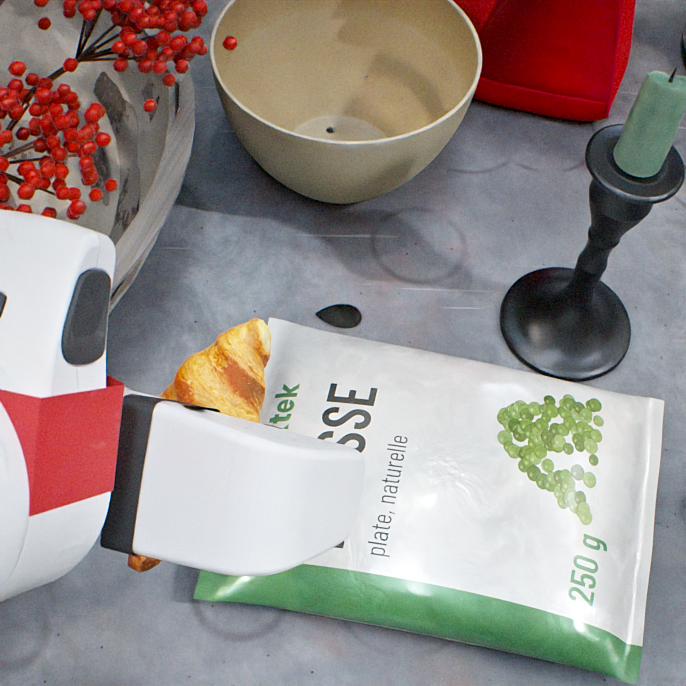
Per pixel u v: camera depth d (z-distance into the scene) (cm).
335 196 69.4
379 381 64.5
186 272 71.2
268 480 36.2
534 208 76.9
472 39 67.2
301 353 66.4
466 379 65.2
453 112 63.9
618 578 63.7
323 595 60.8
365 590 60.6
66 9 44.1
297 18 71.1
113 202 71.0
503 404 64.7
